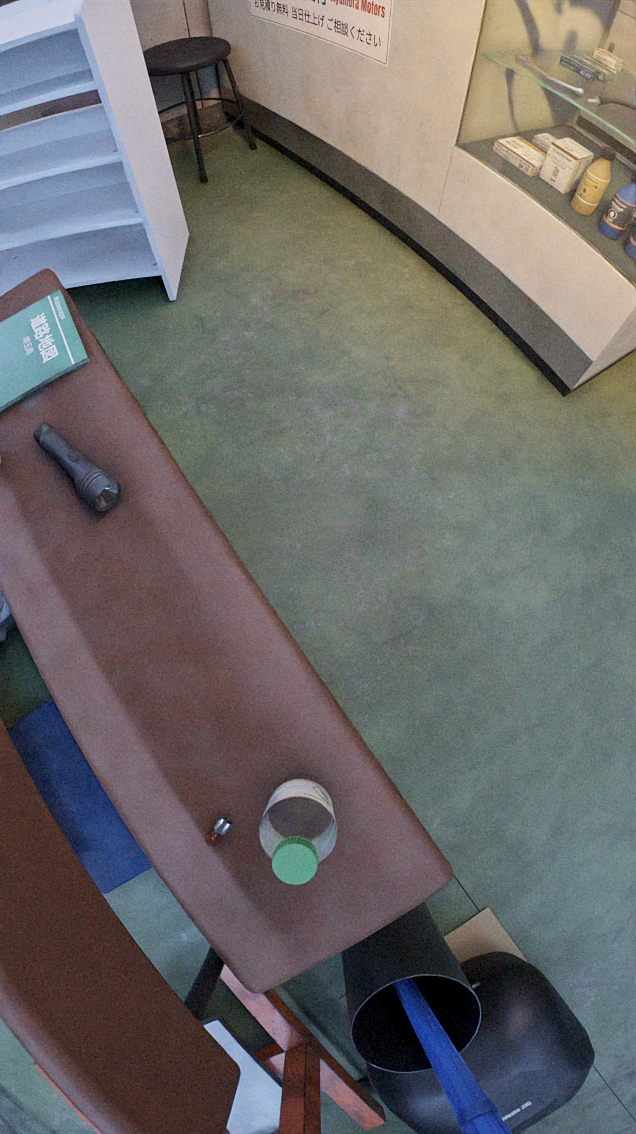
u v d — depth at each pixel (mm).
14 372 653
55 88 620
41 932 277
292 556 1041
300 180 1340
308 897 489
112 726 542
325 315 1187
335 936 476
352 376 1139
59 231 955
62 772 898
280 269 1235
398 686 971
